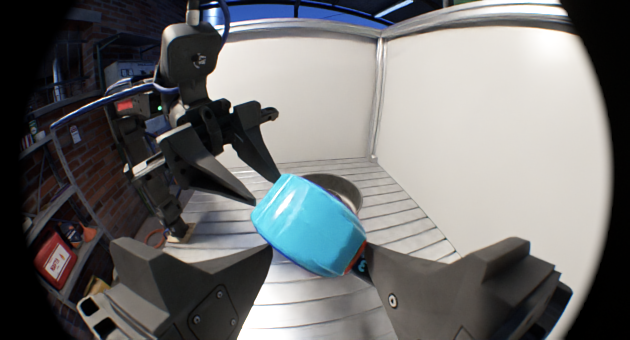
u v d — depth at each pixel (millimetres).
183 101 115
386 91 693
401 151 657
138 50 914
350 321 259
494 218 258
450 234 407
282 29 528
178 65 86
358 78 698
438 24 295
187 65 93
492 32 160
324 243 70
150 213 1309
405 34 461
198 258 365
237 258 63
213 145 132
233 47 527
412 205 574
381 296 66
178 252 366
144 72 909
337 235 72
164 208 337
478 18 169
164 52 73
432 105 445
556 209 97
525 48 101
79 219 407
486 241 274
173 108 127
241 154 160
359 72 682
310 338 229
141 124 266
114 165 872
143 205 1264
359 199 513
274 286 330
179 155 96
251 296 65
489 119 257
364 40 600
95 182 627
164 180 1734
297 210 73
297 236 68
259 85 642
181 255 360
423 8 1714
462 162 363
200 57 96
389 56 603
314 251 68
